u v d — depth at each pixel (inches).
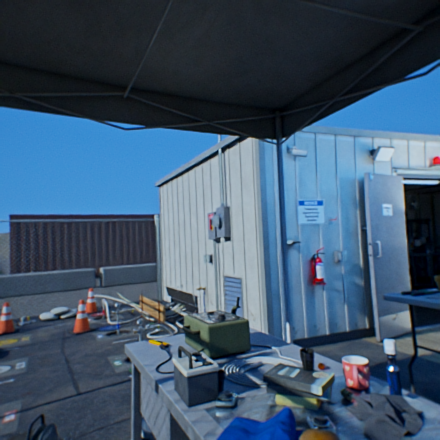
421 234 435.03
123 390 129.75
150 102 98.64
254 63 96.14
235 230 184.32
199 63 91.25
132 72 90.71
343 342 174.48
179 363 45.82
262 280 161.03
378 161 193.43
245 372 52.76
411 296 104.38
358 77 89.45
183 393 44.06
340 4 72.34
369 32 79.99
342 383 48.15
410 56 77.93
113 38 79.79
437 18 72.09
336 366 54.28
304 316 167.35
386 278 180.59
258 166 162.10
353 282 181.50
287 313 113.23
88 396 127.55
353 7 72.82
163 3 73.62
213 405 43.08
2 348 201.88
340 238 179.36
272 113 117.16
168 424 54.54
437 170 211.41
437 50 73.24
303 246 170.10
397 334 182.07
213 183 207.47
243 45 89.67
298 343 164.74
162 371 55.04
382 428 37.04
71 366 160.56
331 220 178.00
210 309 214.91
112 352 175.76
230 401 41.94
